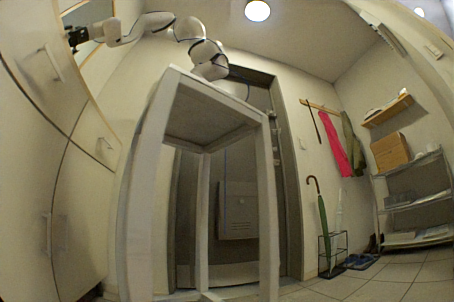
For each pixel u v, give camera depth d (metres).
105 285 0.437
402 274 0.352
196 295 0.418
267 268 0.307
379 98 1.328
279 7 1.132
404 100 0.914
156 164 0.233
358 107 1.634
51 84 0.208
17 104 0.114
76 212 0.351
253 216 0.965
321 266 0.846
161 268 0.613
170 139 0.620
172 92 0.299
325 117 1.513
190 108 0.464
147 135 0.237
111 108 0.900
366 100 1.512
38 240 0.144
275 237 0.350
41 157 0.210
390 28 0.485
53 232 0.212
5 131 0.091
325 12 1.086
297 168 1.143
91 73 0.735
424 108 0.794
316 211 1.040
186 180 1.022
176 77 0.318
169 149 0.922
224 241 0.915
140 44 1.255
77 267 0.261
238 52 1.623
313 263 0.846
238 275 0.823
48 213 0.196
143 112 0.437
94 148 0.492
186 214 0.925
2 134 0.084
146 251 0.170
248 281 0.816
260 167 0.438
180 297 0.380
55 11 0.109
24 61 0.098
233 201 0.972
